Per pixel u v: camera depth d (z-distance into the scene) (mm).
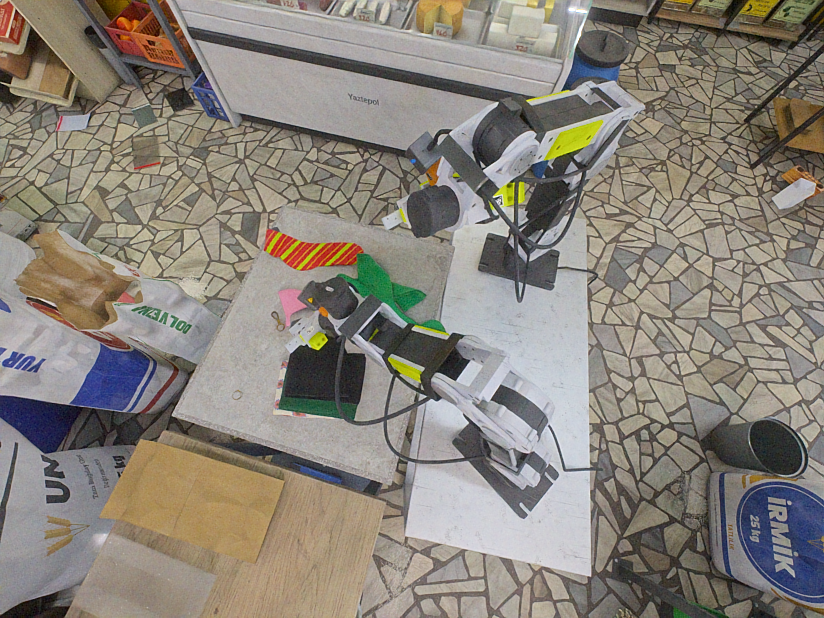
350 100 1746
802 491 1070
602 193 1979
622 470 1421
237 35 1598
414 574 1274
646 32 2578
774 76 2405
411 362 451
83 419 1463
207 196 1925
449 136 391
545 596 1256
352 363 731
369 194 1949
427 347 457
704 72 2410
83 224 1842
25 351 878
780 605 1256
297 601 582
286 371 710
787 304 1726
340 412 465
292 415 686
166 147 2060
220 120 2153
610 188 1996
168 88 2257
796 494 1081
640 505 1373
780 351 1630
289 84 1760
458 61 1431
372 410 703
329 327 632
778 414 1519
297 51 1569
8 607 772
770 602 1260
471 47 1387
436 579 1269
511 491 686
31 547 834
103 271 1041
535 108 413
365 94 1691
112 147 2054
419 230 450
